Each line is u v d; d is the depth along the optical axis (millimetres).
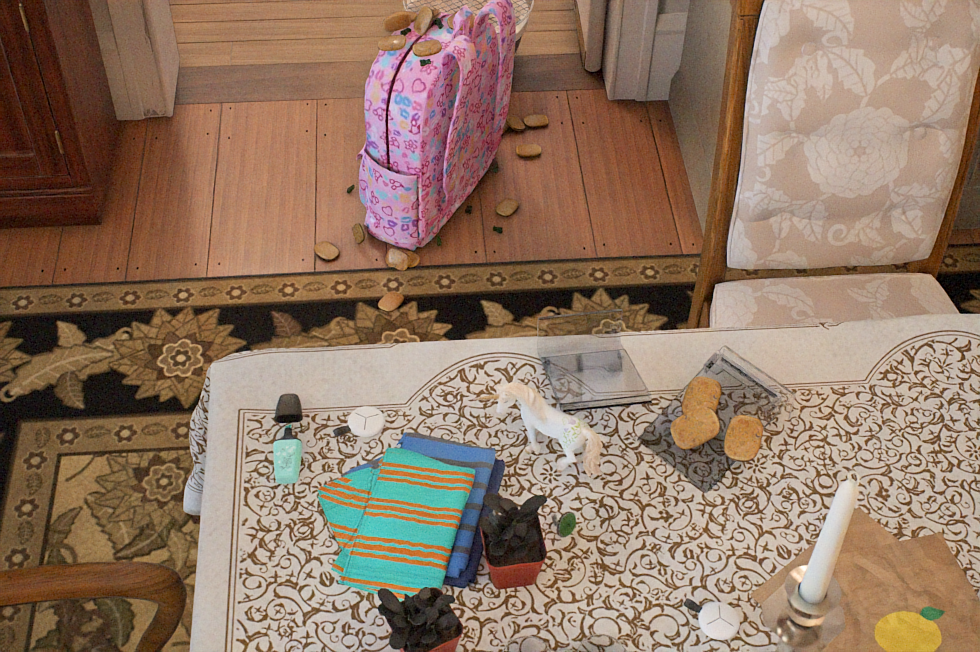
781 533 1479
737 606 1417
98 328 2669
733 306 2078
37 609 2248
